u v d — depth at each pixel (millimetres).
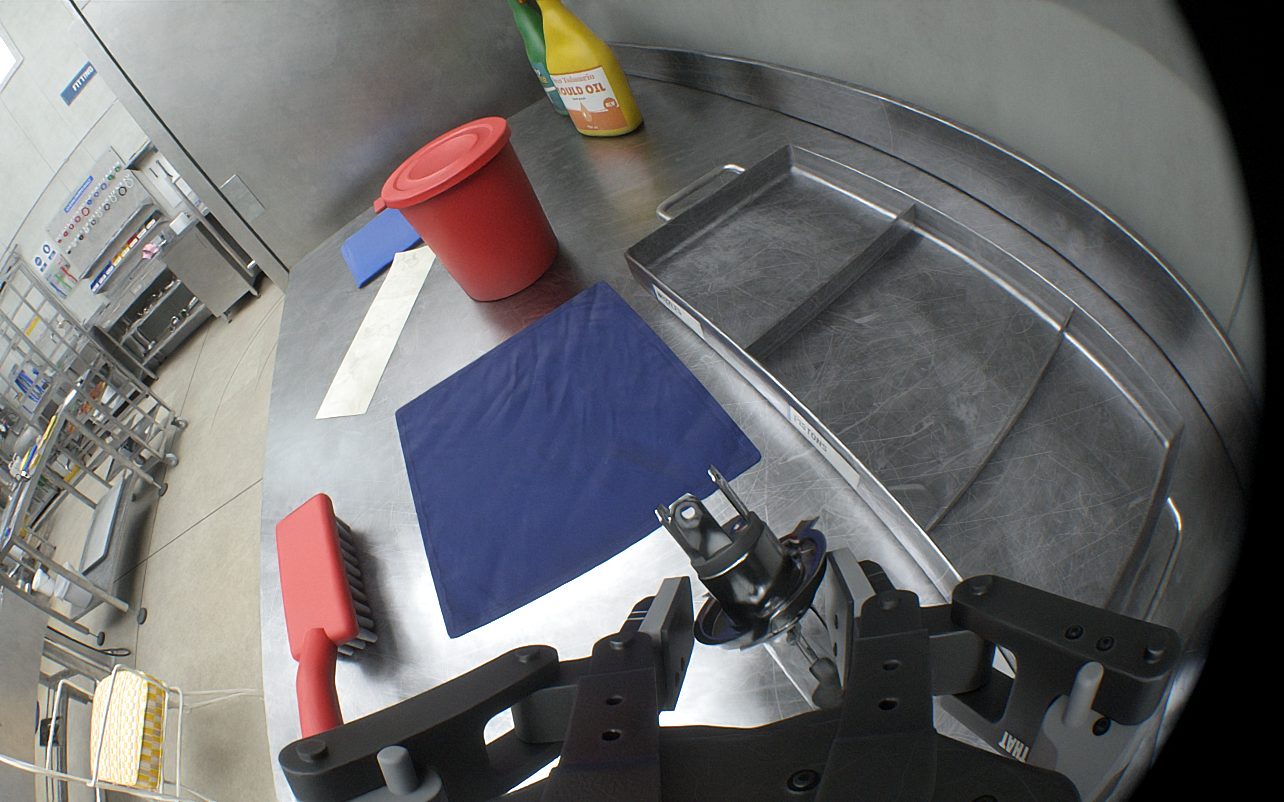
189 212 3872
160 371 4362
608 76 513
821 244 308
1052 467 127
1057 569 98
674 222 370
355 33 752
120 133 3216
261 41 705
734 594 101
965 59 201
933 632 50
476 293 467
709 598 124
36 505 4479
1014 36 136
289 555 315
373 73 809
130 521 2638
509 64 866
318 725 193
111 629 1974
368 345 528
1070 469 117
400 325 521
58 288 3721
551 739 79
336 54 766
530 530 290
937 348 212
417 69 827
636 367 331
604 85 521
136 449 2646
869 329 248
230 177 836
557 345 384
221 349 3603
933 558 142
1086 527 93
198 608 1745
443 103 881
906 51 260
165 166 3556
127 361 4466
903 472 189
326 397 504
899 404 211
